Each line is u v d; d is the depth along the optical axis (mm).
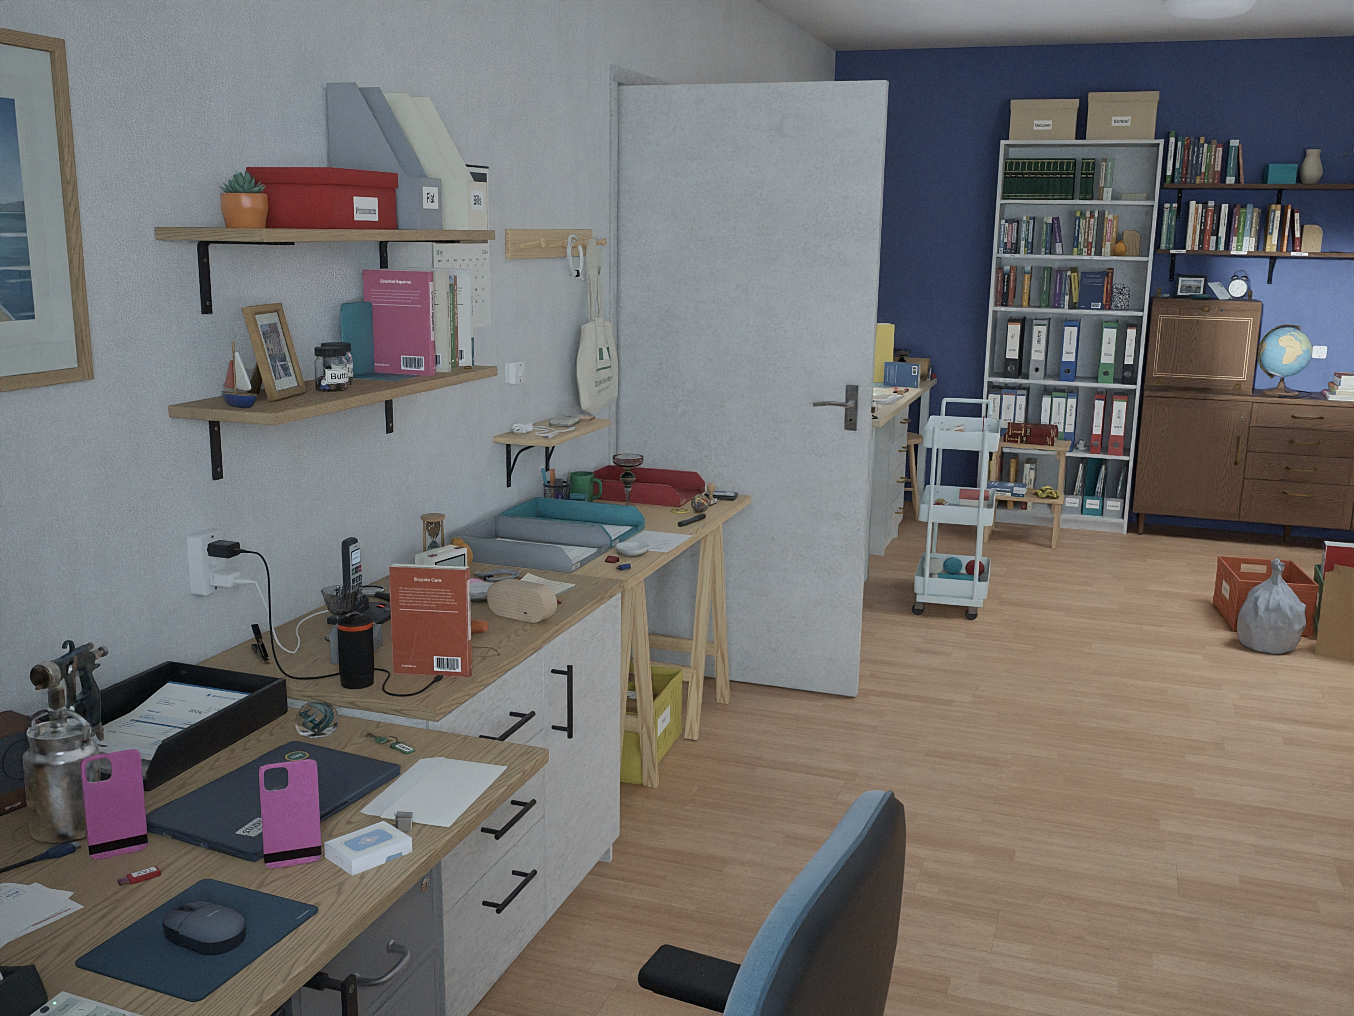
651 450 4392
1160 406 6539
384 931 1914
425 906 2030
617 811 3157
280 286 2598
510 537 3495
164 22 2227
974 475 7301
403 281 2803
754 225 4113
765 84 4009
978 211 6999
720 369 4250
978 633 5061
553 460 3952
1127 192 6717
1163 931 2920
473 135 3299
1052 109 6491
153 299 2260
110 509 2206
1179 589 5735
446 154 2939
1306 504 6405
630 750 3616
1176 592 5686
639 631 3412
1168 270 6742
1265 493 6458
